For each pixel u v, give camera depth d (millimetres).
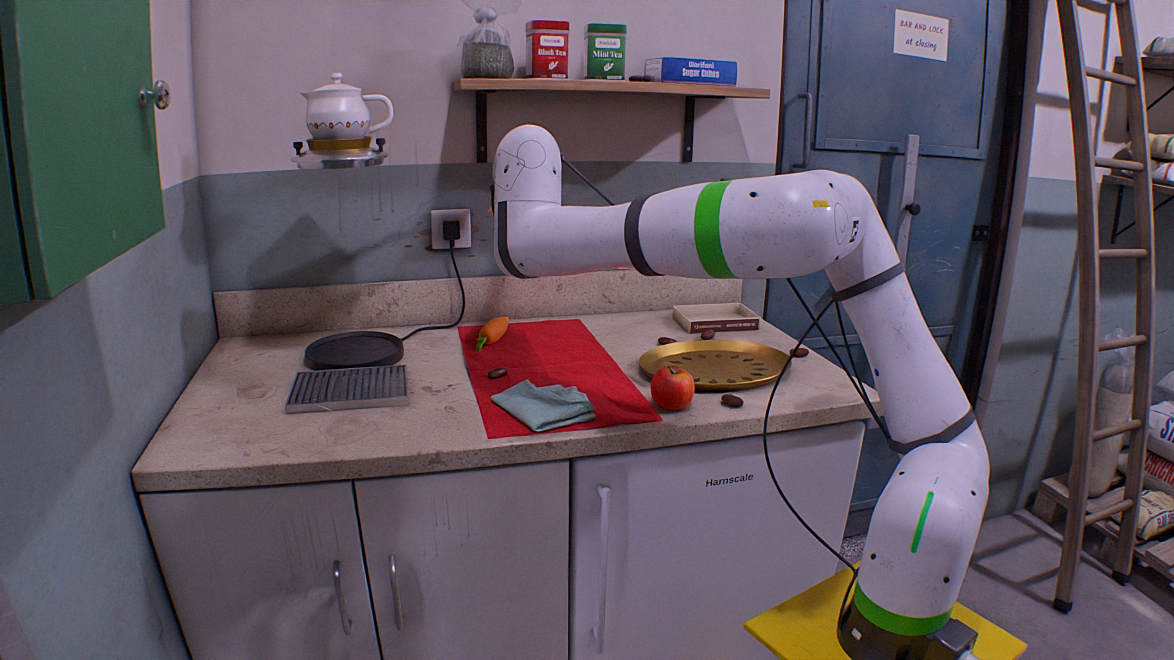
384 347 1319
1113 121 1888
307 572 974
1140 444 1787
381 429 1022
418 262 1475
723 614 1238
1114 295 2125
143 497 873
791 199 750
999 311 2011
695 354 1346
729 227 791
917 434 885
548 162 1029
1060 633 1666
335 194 1386
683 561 1168
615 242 913
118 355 865
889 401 914
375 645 1045
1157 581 1814
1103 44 1787
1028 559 2025
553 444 1009
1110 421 2013
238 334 1404
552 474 1027
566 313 1584
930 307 2001
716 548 1179
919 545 726
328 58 1299
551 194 1034
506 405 1086
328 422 1038
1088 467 1696
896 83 1737
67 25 478
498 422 1055
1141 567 1896
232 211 1339
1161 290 2214
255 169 1327
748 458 1134
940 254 1951
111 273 854
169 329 1091
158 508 883
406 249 1460
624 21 1426
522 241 1007
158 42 1027
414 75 1354
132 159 647
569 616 1154
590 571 1123
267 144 1318
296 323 1431
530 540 1054
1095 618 1701
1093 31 1762
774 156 1612
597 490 1066
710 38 1485
